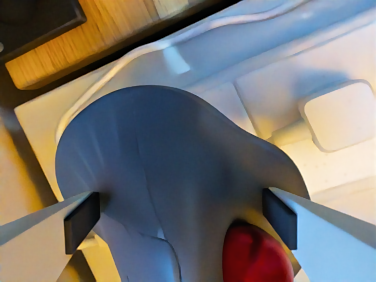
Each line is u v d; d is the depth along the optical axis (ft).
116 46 0.934
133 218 0.352
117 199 0.376
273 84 0.703
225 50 0.796
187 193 0.341
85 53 0.925
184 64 0.820
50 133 0.917
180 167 0.356
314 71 0.683
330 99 0.591
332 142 0.598
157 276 0.326
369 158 0.680
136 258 0.352
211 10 1.168
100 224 0.446
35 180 1.048
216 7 1.158
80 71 1.594
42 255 0.265
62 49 0.936
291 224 0.311
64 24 0.885
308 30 0.754
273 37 0.771
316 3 0.745
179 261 0.317
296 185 0.428
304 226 0.294
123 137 0.402
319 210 0.283
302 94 0.693
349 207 0.777
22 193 0.982
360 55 0.663
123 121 0.419
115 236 0.390
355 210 0.775
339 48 0.669
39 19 0.897
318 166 0.702
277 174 0.425
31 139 0.931
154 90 0.433
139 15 0.880
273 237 0.401
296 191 0.428
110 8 0.894
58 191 0.931
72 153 0.466
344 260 0.221
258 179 0.423
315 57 0.680
